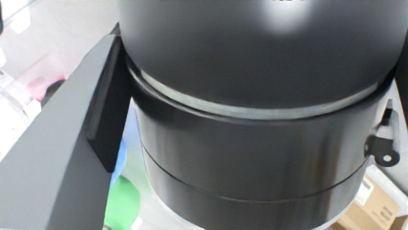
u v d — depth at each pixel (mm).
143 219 866
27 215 74
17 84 765
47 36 513
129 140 577
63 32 472
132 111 499
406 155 1561
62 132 87
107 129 96
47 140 86
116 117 102
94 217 93
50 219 73
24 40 582
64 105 92
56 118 90
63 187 79
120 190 687
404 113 99
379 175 1567
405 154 1562
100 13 386
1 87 765
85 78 97
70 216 81
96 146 91
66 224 79
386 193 1594
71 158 82
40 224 72
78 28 439
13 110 986
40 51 568
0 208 75
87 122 90
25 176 80
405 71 98
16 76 751
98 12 387
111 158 99
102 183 98
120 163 567
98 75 97
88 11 399
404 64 98
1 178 80
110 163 98
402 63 100
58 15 449
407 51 95
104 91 97
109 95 98
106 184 100
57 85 317
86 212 89
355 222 1633
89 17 406
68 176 81
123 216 678
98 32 415
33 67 641
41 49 560
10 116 980
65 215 79
